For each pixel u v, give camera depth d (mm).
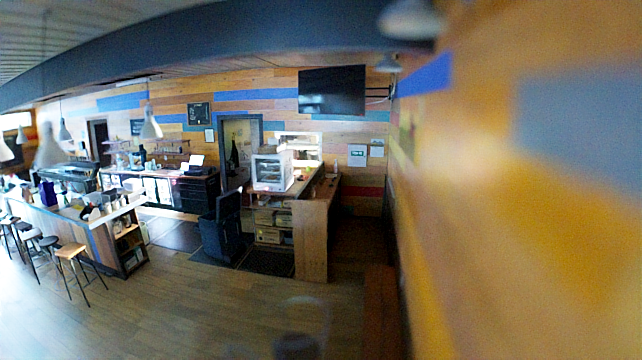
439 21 922
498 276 661
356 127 4921
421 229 1800
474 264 849
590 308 289
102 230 2735
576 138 386
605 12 258
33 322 1677
